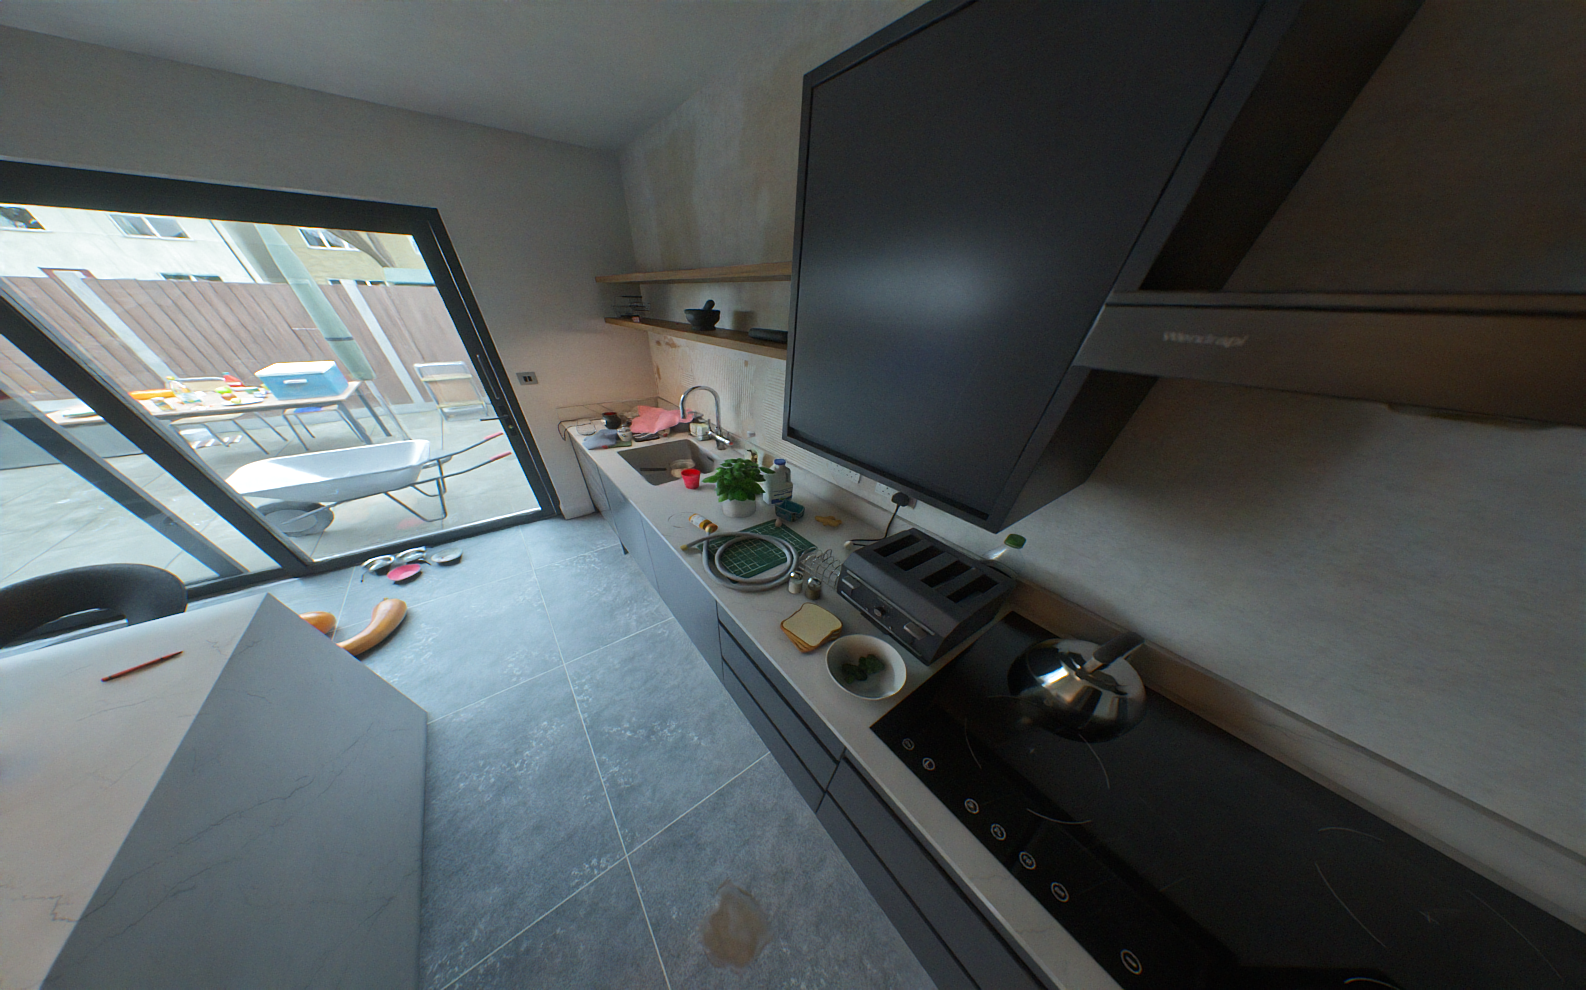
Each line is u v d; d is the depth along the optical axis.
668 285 1.862
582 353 2.155
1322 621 0.584
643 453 1.948
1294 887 0.505
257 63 1.127
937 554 0.943
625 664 1.630
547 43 1.003
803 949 0.929
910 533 0.986
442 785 1.218
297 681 0.920
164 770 0.601
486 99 1.306
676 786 1.230
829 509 1.391
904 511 1.181
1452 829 0.545
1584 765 0.460
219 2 0.886
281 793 0.762
